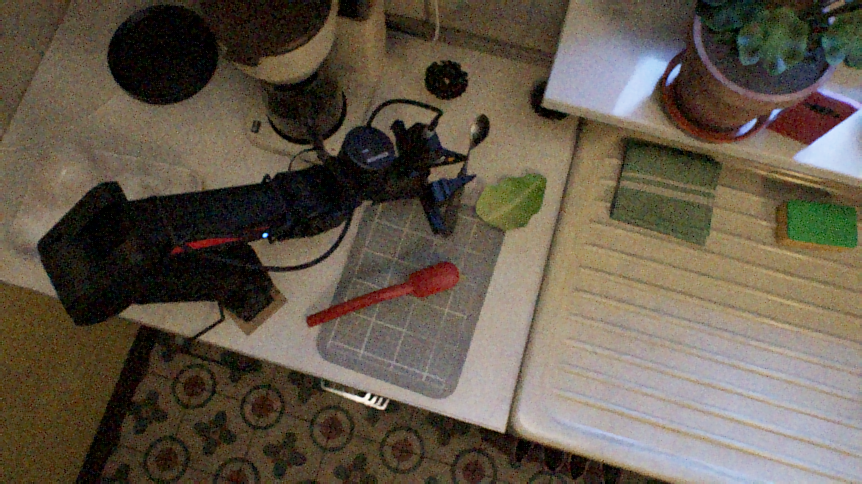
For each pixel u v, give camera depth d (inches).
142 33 43.17
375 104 42.37
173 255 25.42
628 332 38.02
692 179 40.08
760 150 31.39
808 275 39.13
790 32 23.14
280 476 68.27
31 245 39.31
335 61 40.83
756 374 37.59
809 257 39.19
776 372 37.41
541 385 37.31
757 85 26.98
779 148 31.41
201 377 71.07
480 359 37.91
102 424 65.52
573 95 32.25
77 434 61.33
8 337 47.94
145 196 40.46
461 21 41.57
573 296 38.88
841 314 38.25
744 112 28.14
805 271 39.20
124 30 43.16
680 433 36.74
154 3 44.51
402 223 40.04
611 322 38.44
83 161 40.82
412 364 37.73
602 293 38.91
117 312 25.39
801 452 36.44
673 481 35.66
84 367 59.23
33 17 41.85
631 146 40.60
